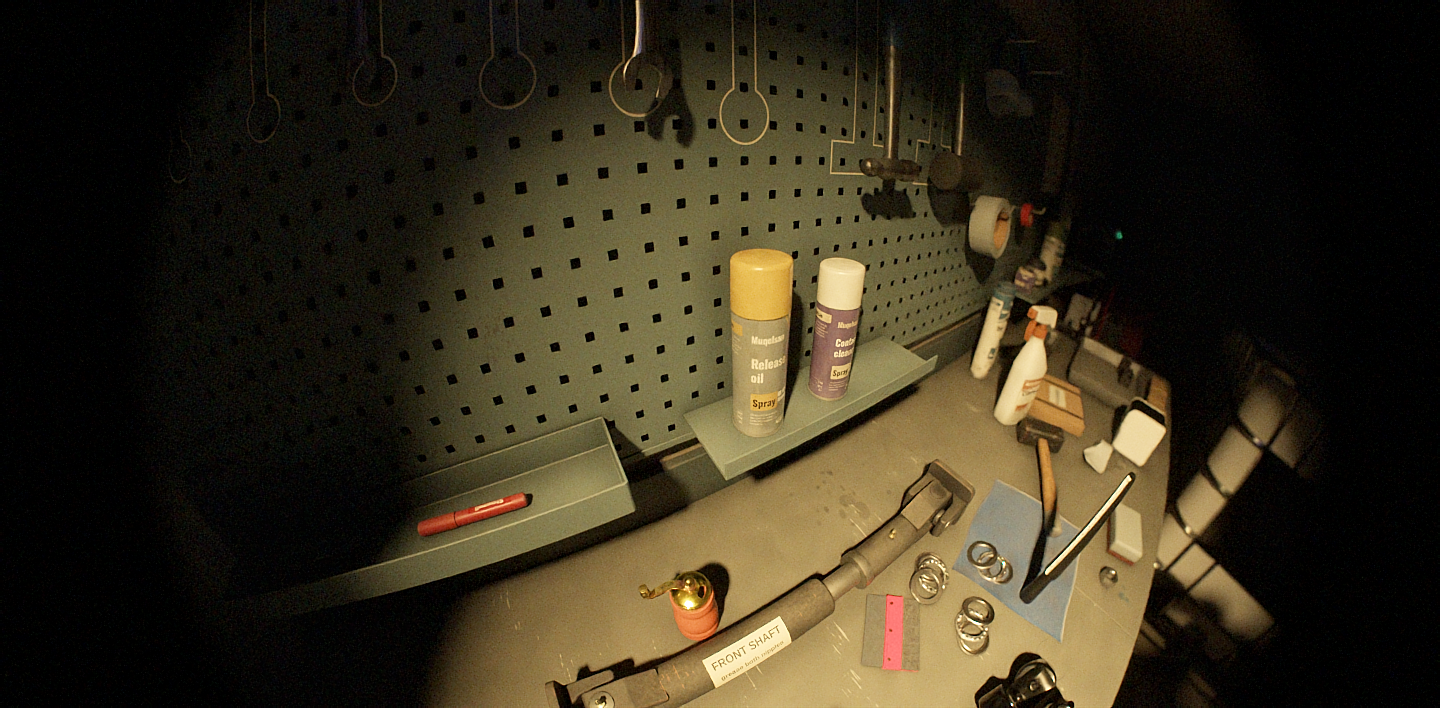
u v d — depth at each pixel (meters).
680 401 0.456
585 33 0.227
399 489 0.291
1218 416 0.624
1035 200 0.831
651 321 0.387
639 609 0.419
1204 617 0.442
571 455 0.399
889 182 0.480
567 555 0.480
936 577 0.419
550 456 0.384
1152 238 1.642
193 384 0.107
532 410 0.355
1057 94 0.687
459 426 0.315
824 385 0.472
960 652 0.333
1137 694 0.510
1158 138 1.330
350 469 0.253
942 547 0.472
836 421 0.444
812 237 0.451
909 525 0.445
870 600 0.417
